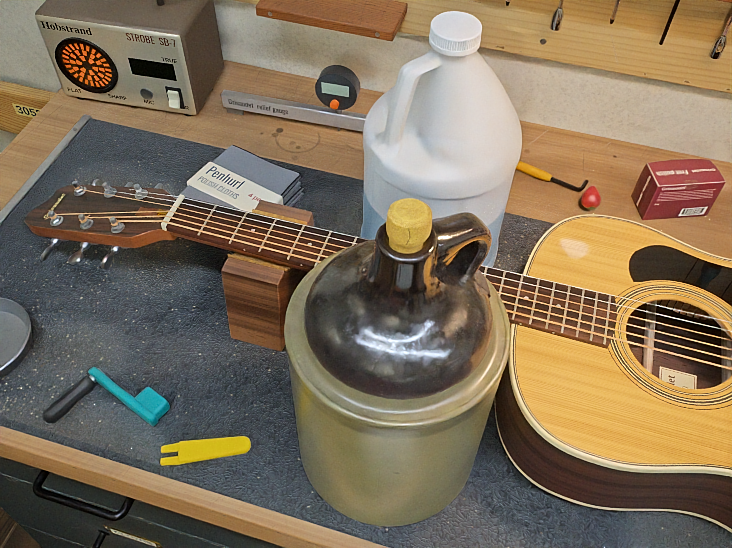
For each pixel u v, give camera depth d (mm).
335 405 501
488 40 919
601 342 644
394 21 885
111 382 720
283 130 991
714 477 587
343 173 940
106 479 689
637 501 630
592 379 626
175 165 936
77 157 942
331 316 504
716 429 599
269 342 757
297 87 1050
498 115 649
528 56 937
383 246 463
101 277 820
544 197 919
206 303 800
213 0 980
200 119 1003
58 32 930
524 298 665
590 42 880
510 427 648
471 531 648
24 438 704
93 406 719
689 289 690
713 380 733
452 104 635
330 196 906
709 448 589
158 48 916
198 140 976
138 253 843
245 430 706
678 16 826
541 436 599
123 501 881
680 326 772
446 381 493
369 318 492
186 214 729
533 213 901
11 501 1059
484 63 640
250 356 758
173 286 814
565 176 943
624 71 896
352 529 648
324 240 711
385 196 698
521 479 679
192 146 959
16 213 879
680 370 738
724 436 595
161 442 697
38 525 1130
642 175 885
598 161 962
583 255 713
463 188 657
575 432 595
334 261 541
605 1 837
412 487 580
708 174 862
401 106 637
